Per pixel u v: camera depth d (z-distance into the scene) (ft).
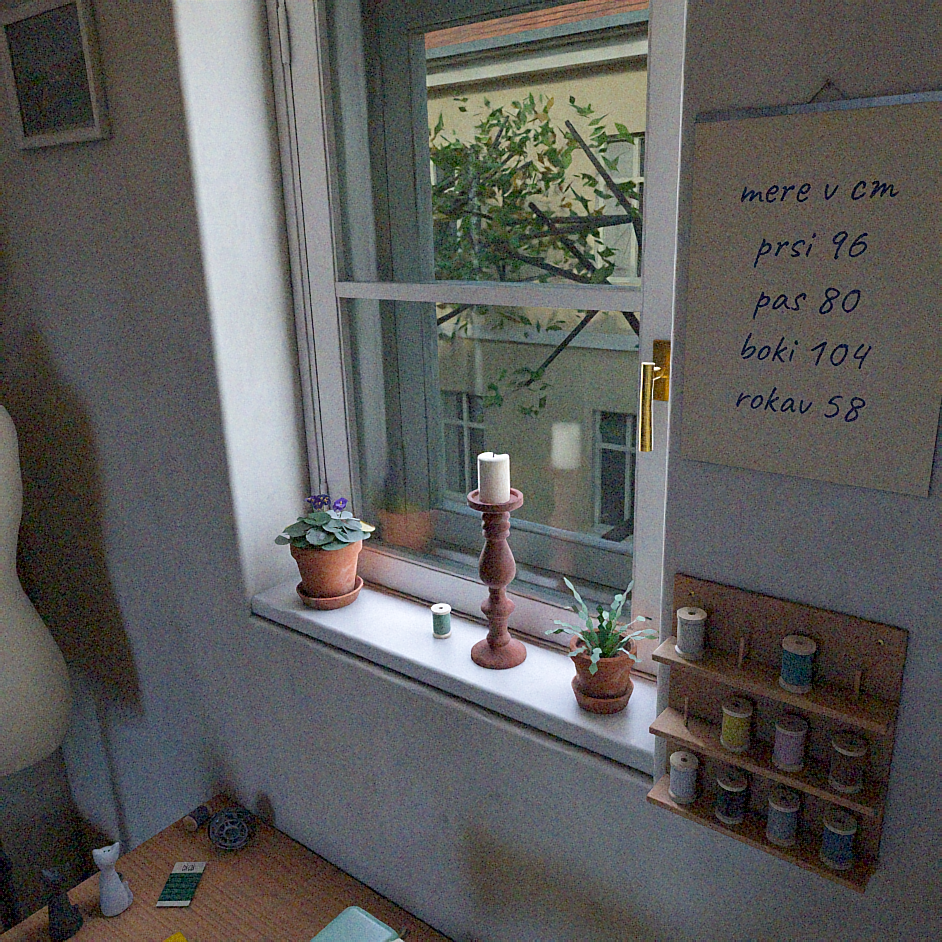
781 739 2.459
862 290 2.133
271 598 4.302
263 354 4.146
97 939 3.995
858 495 2.281
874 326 2.137
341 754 4.123
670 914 3.075
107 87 3.919
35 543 5.759
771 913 2.800
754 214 2.250
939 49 1.918
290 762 4.435
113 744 5.807
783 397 2.325
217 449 4.116
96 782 6.175
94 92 3.899
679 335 2.482
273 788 4.613
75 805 6.563
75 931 4.018
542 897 3.482
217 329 3.914
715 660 2.573
